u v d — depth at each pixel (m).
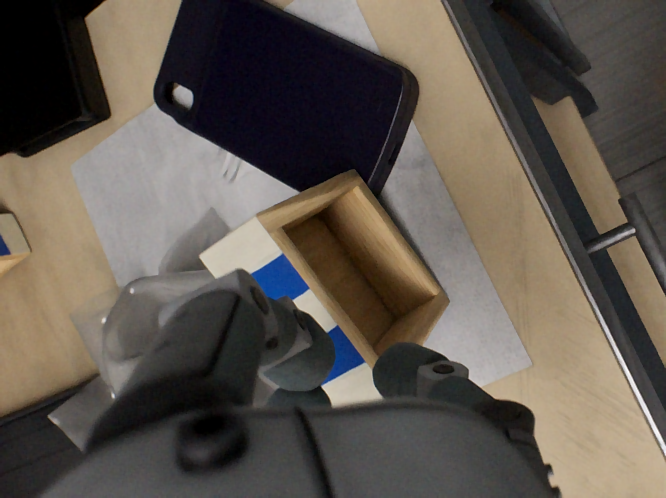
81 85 0.330
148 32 0.332
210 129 0.300
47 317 0.368
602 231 0.883
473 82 0.274
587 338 0.264
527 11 0.728
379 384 0.156
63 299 0.363
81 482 0.051
